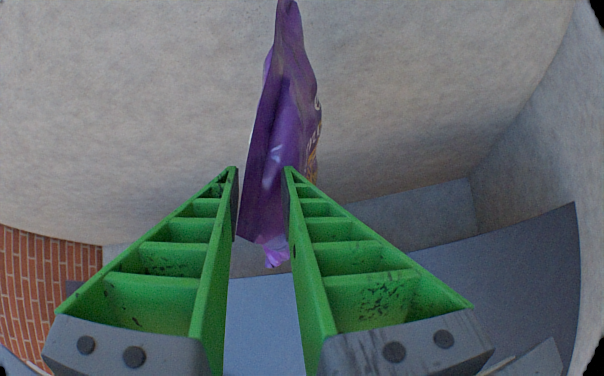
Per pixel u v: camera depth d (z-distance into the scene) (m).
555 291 0.295
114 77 0.330
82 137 0.447
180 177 0.727
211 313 0.057
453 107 0.535
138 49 0.297
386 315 0.069
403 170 0.916
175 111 0.443
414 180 1.059
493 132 0.679
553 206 0.452
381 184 1.049
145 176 0.684
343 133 0.609
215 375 0.054
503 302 0.332
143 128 0.471
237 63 0.363
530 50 0.338
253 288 0.466
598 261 0.245
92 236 1.401
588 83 0.237
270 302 0.451
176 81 0.374
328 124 0.563
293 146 0.144
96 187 0.699
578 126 0.309
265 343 0.438
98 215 0.982
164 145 0.547
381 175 0.939
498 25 0.300
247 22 0.298
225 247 0.088
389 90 0.465
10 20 0.143
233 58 0.353
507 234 0.353
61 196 0.718
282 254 0.291
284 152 0.141
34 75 0.257
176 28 0.284
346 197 1.171
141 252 0.069
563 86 0.333
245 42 0.329
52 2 0.175
